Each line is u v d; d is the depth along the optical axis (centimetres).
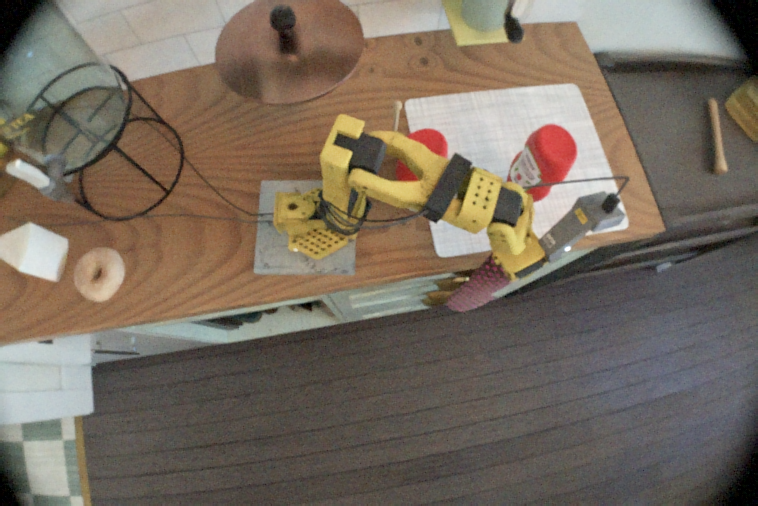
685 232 102.2
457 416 136.7
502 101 64.1
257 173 60.5
